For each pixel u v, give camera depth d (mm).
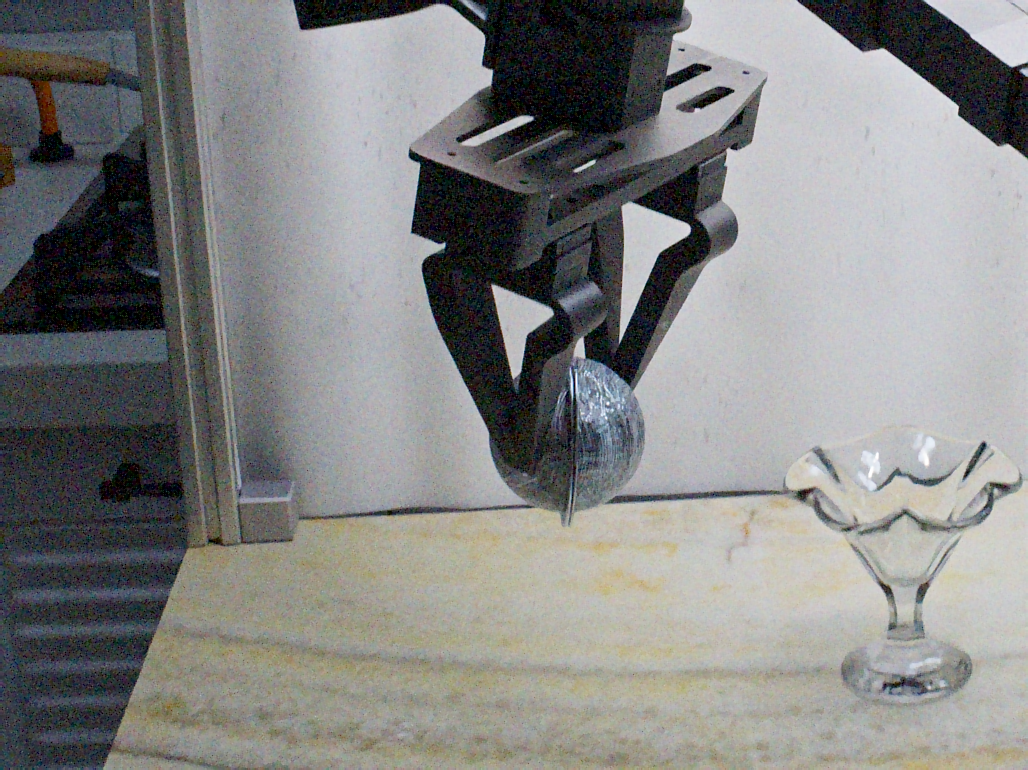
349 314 1499
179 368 1462
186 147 1432
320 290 1493
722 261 1516
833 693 1311
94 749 1931
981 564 1446
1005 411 1546
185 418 1470
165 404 1841
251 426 1521
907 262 1521
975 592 1414
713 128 811
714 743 1266
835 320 1522
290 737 1279
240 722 1295
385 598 1424
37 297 1922
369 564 1465
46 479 1873
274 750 1267
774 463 1544
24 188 2222
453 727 1286
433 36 1469
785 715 1290
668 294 850
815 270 1514
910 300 1527
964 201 1520
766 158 1500
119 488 1838
